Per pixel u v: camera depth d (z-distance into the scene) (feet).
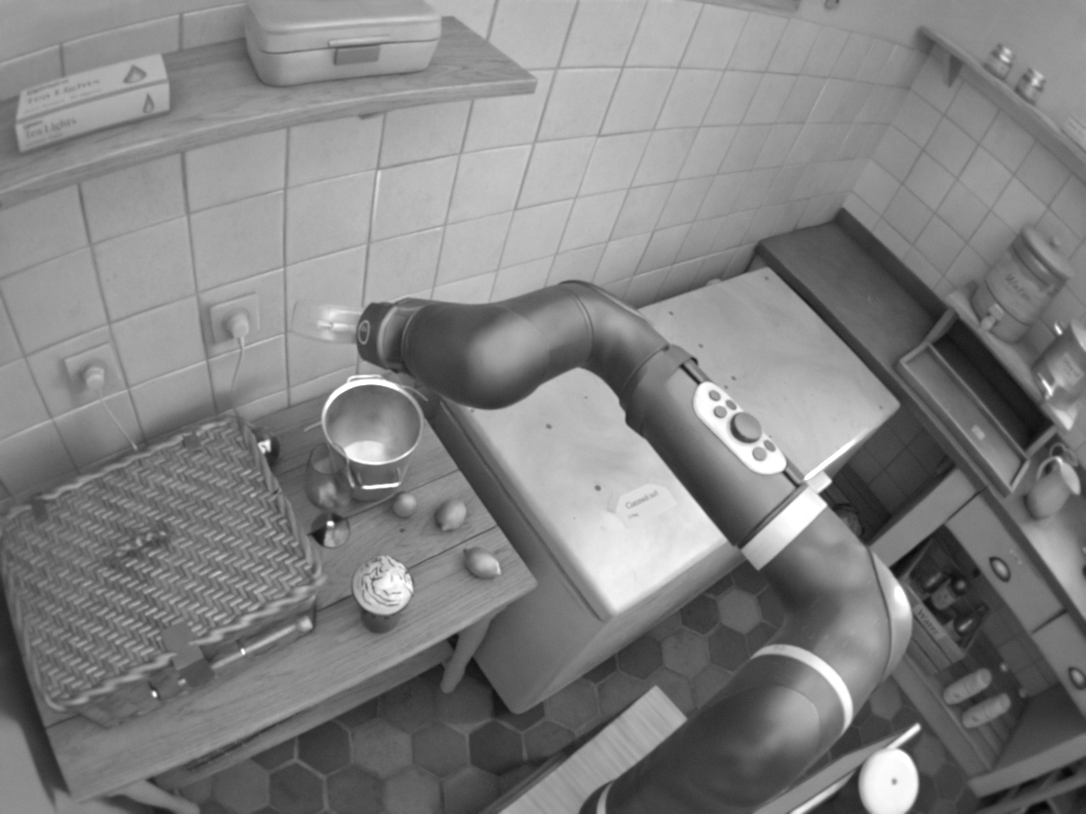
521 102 3.467
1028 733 5.975
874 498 8.216
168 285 2.906
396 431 4.079
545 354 1.977
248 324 3.426
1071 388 5.040
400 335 2.095
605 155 4.248
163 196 2.536
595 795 2.327
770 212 6.357
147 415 3.416
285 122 1.959
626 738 3.699
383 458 4.140
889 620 1.660
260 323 3.524
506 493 4.303
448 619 3.624
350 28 1.967
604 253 5.162
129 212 2.465
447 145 3.406
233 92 1.938
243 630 2.672
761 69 4.434
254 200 2.897
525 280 4.816
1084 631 4.663
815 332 5.968
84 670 2.205
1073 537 5.282
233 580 2.710
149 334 3.032
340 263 3.588
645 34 3.550
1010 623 6.950
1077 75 4.480
